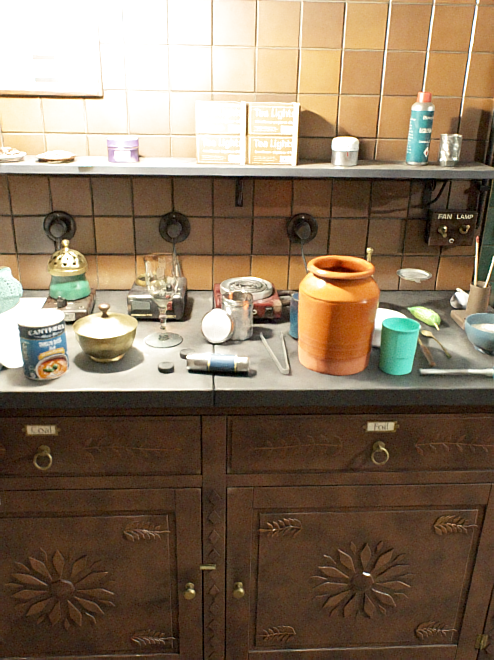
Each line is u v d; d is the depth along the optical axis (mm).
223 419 1235
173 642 1476
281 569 1399
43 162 1417
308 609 1451
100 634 1448
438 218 1590
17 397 1160
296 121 1413
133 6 1405
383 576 1417
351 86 1496
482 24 1457
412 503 1343
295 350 1343
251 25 1432
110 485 1284
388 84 1498
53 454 1245
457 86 1509
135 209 1584
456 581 1441
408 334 1205
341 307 1172
